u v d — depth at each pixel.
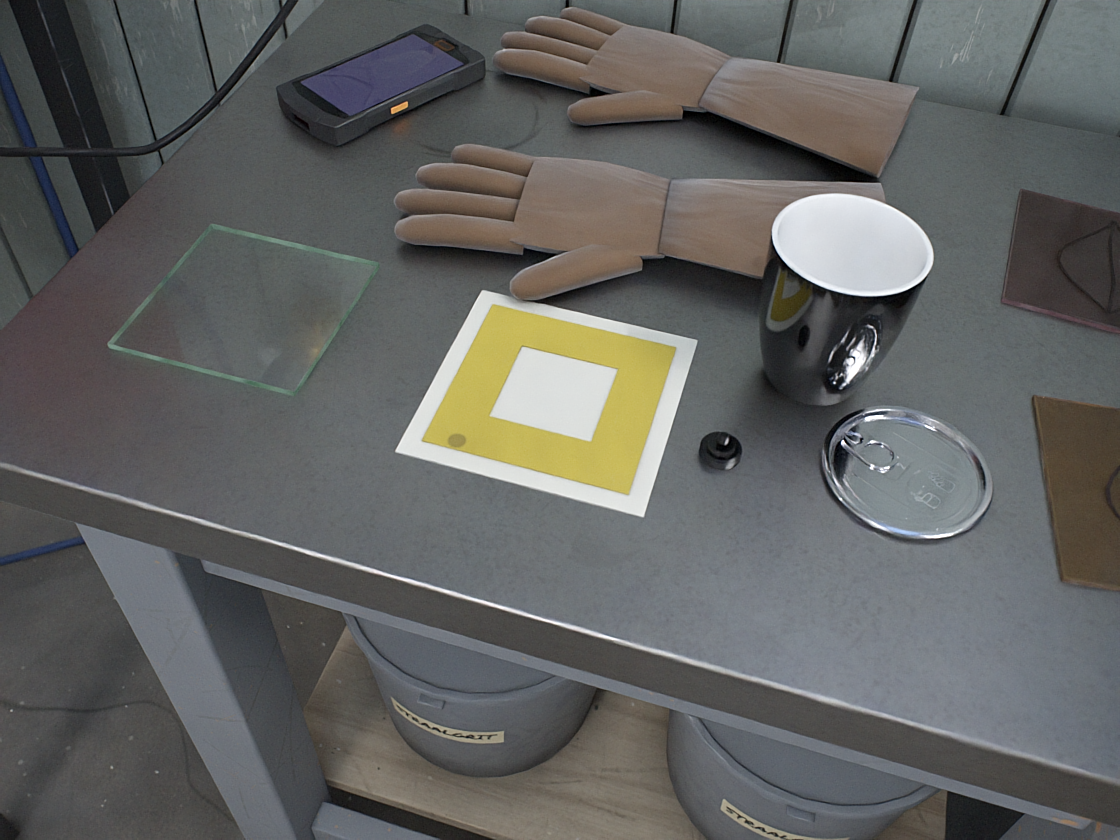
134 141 1.164
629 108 0.771
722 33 0.872
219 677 0.779
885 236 0.569
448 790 1.083
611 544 0.526
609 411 0.584
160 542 0.555
